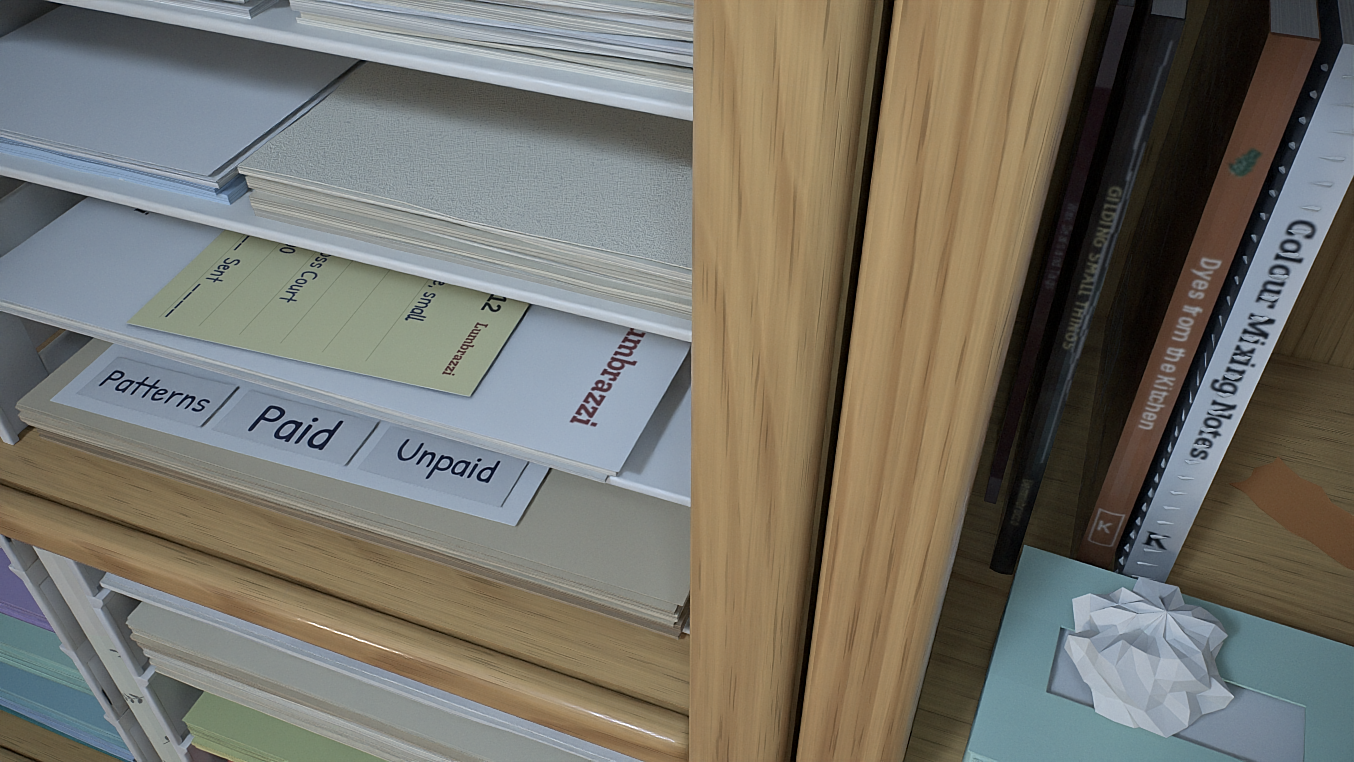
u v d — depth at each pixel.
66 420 0.470
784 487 0.267
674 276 0.317
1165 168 0.457
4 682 0.730
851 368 0.239
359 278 0.440
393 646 0.419
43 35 0.440
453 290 0.434
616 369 0.401
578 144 0.364
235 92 0.405
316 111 0.380
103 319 0.423
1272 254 0.320
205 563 0.446
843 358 0.268
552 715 0.403
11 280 0.441
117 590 0.553
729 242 0.226
